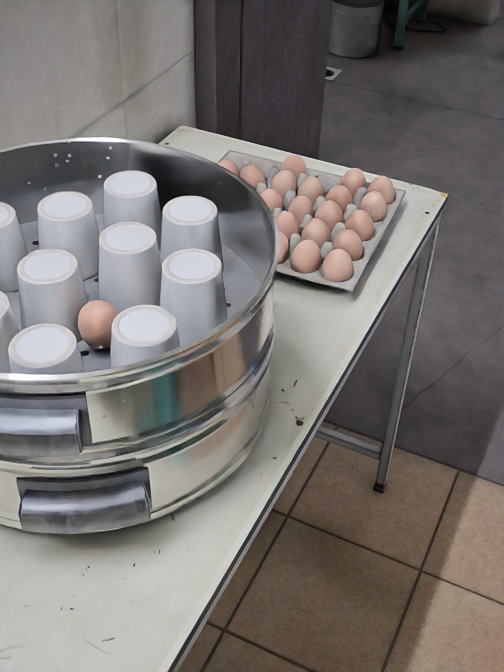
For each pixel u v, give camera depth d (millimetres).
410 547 1726
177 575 803
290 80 1840
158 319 778
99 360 848
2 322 778
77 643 748
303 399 988
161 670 731
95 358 850
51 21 1108
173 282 825
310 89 1975
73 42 1165
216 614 1598
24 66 1087
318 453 1912
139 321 775
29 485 767
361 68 3550
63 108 1191
